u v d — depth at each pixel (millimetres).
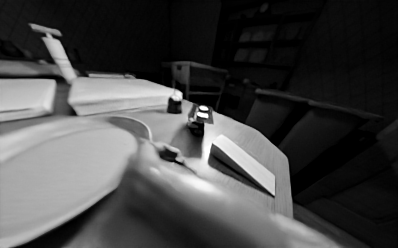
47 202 98
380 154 467
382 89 909
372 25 833
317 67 1154
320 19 1019
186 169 169
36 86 344
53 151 150
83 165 139
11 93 263
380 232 556
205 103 2004
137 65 2283
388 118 936
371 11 811
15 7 1037
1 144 130
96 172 134
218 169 179
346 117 422
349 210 627
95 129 214
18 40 1141
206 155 205
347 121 425
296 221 708
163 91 481
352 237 651
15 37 1117
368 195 545
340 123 441
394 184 468
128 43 1989
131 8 1791
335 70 1072
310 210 788
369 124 1031
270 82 1493
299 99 486
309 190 738
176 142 227
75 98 259
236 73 1775
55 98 337
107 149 171
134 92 387
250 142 275
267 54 1254
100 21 1588
